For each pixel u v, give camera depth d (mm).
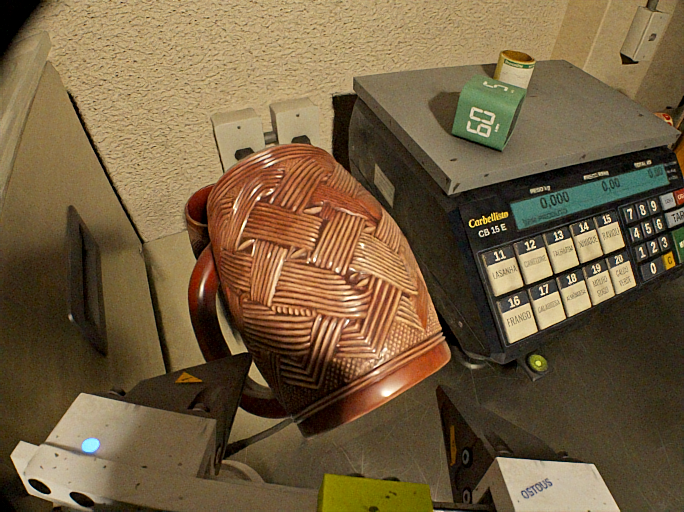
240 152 610
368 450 409
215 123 577
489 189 414
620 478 400
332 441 413
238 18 509
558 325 417
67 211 282
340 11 570
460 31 695
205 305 220
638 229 467
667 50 1045
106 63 464
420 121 447
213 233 189
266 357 168
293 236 163
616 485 395
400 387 156
